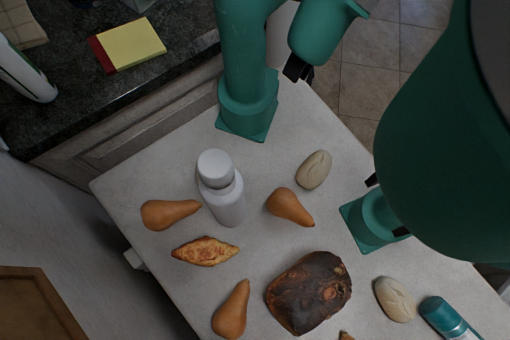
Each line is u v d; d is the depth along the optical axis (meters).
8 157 0.440
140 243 0.485
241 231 0.506
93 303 0.367
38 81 0.424
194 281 0.479
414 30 1.755
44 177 0.508
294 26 0.217
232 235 0.502
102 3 0.516
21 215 0.361
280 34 1.174
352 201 0.533
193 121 0.545
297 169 0.543
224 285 0.482
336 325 0.484
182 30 0.519
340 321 0.486
